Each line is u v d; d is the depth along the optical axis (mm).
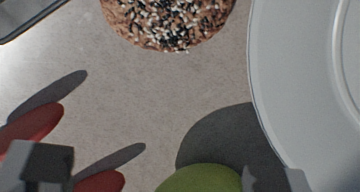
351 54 278
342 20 265
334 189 320
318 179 315
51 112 305
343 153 311
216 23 268
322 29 269
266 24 257
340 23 267
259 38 260
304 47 272
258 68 271
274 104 286
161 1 258
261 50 265
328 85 289
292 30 264
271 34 261
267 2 249
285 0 251
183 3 259
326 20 266
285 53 270
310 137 302
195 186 301
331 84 289
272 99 284
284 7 254
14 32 290
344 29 269
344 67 283
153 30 269
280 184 122
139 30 271
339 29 269
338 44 274
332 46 275
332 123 302
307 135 301
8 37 292
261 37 260
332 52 278
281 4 252
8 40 293
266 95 281
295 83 283
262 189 119
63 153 122
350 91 292
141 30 272
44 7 278
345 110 299
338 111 299
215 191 300
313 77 284
